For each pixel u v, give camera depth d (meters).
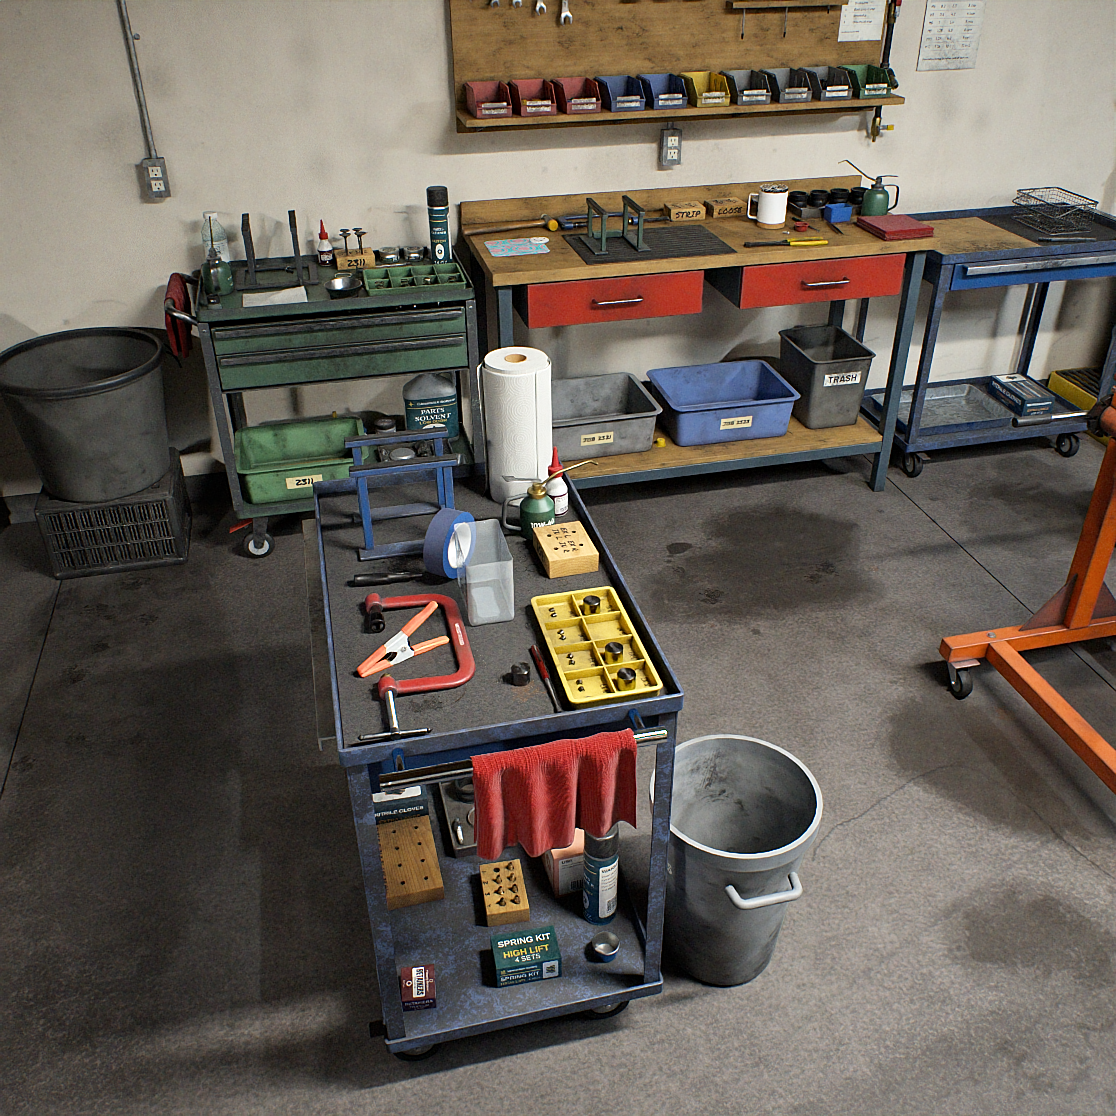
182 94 3.053
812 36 3.343
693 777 2.077
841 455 3.616
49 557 3.249
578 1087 1.892
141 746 2.654
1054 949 2.129
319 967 2.106
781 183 3.583
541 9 3.117
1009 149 3.757
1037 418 2.542
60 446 3.044
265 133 3.159
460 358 3.145
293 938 2.165
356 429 3.526
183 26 2.966
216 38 3.000
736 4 3.182
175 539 3.317
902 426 3.836
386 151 3.266
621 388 3.732
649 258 3.069
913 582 3.252
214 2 2.954
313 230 3.337
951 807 2.459
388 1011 1.762
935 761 2.588
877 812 2.447
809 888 2.263
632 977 1.934
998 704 2.766
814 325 3.942
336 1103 1.870
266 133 3.159
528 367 1.914
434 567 1.794
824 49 3.373
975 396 4.064
